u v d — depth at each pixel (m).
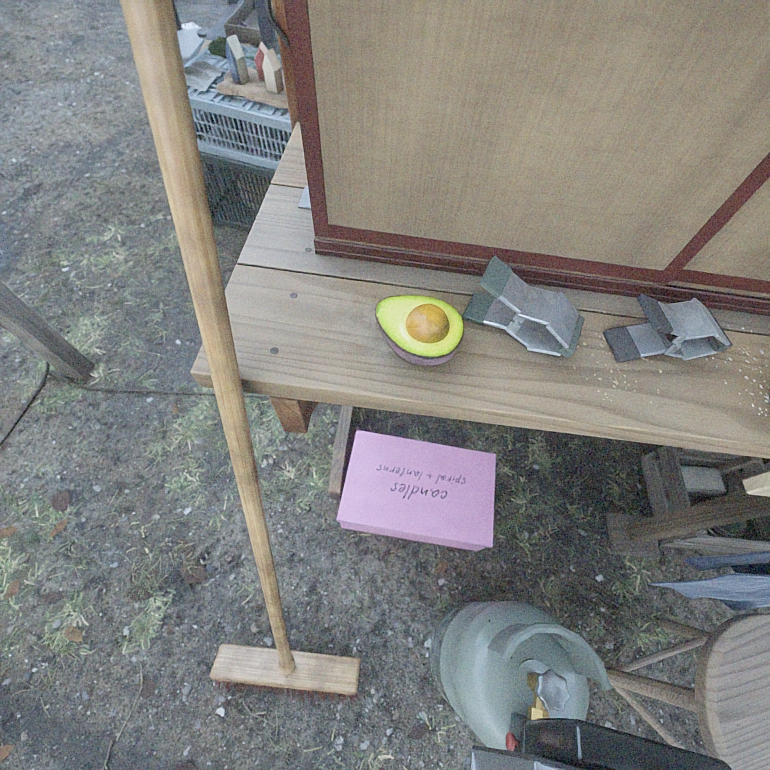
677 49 0.262
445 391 0.371
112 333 1.322
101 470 1.104
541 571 1.075
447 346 0.354
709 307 0.454
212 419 1.205
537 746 0.413
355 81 0.296
